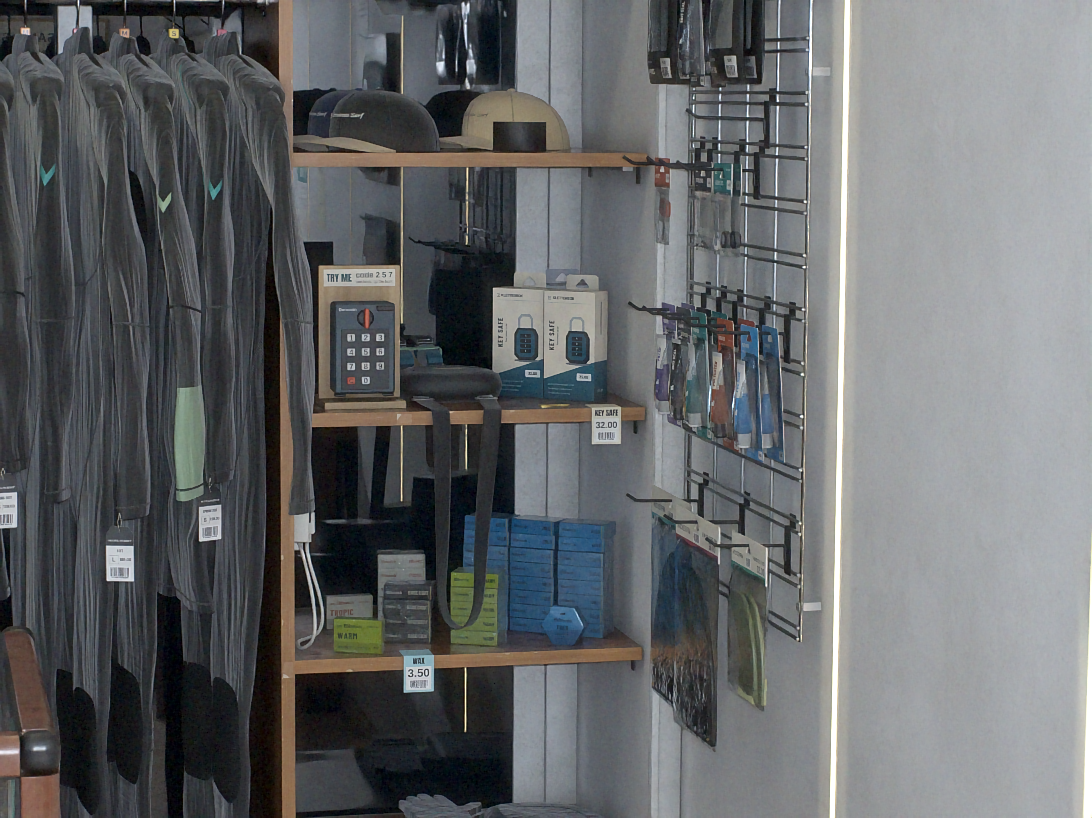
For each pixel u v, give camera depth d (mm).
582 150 4744
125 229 4233
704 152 4314
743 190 4238
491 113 4725
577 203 5018
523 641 4689
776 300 3996
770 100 3992
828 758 3892
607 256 4844
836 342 3827
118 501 4227
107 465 4390
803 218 3957
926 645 3507
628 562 4742
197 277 4288
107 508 4399
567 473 5070
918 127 3501
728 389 4023
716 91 4239
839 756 3846
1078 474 3040
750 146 4198
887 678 3650
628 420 4598
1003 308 3240
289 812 4543
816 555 3928
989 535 3295
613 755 4868
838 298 3815
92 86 4294
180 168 4459
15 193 4313
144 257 4287
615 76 4766
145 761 4562
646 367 4602
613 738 4866
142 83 4327
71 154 4483
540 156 4516
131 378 4210
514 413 4554
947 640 3435
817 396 3911
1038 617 3155
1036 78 3132
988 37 3268
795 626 3909
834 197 3823
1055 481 3102
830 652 3876
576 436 5066
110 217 4201
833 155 3824
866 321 3705
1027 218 3165
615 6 4757
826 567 3886
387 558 4823
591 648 4633
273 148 4299
